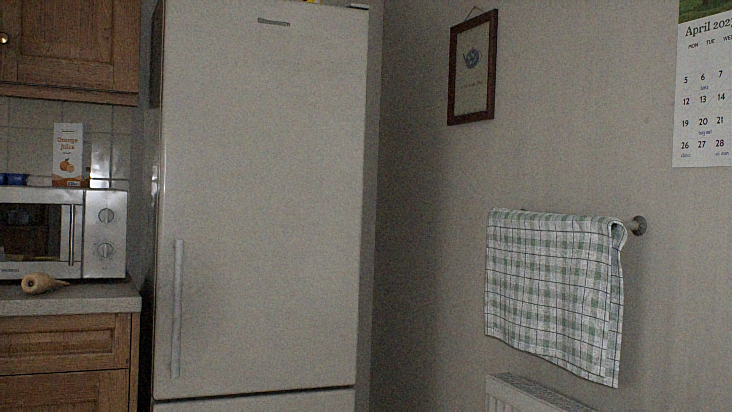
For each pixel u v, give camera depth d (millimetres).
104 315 1708
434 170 2200
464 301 2005
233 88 1783
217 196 1775
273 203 1832
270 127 1823
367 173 2612
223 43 1769
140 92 2293
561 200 1611
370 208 2621
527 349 1552
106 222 1862
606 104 1481
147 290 1963
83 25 1928
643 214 1374
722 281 1201
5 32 1854
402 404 2369
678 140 1292
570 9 1600
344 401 1926
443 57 2165
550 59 1664
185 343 1755
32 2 1881
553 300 1492
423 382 2229
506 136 1829
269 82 1818
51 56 1906
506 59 1839
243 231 1803
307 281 1874
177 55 1727
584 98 1547
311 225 1874
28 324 1644
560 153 1619
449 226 2100
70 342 1681
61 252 1853
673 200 1305
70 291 1743
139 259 2266
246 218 1805
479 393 1917
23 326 1640
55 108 2190
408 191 2372
